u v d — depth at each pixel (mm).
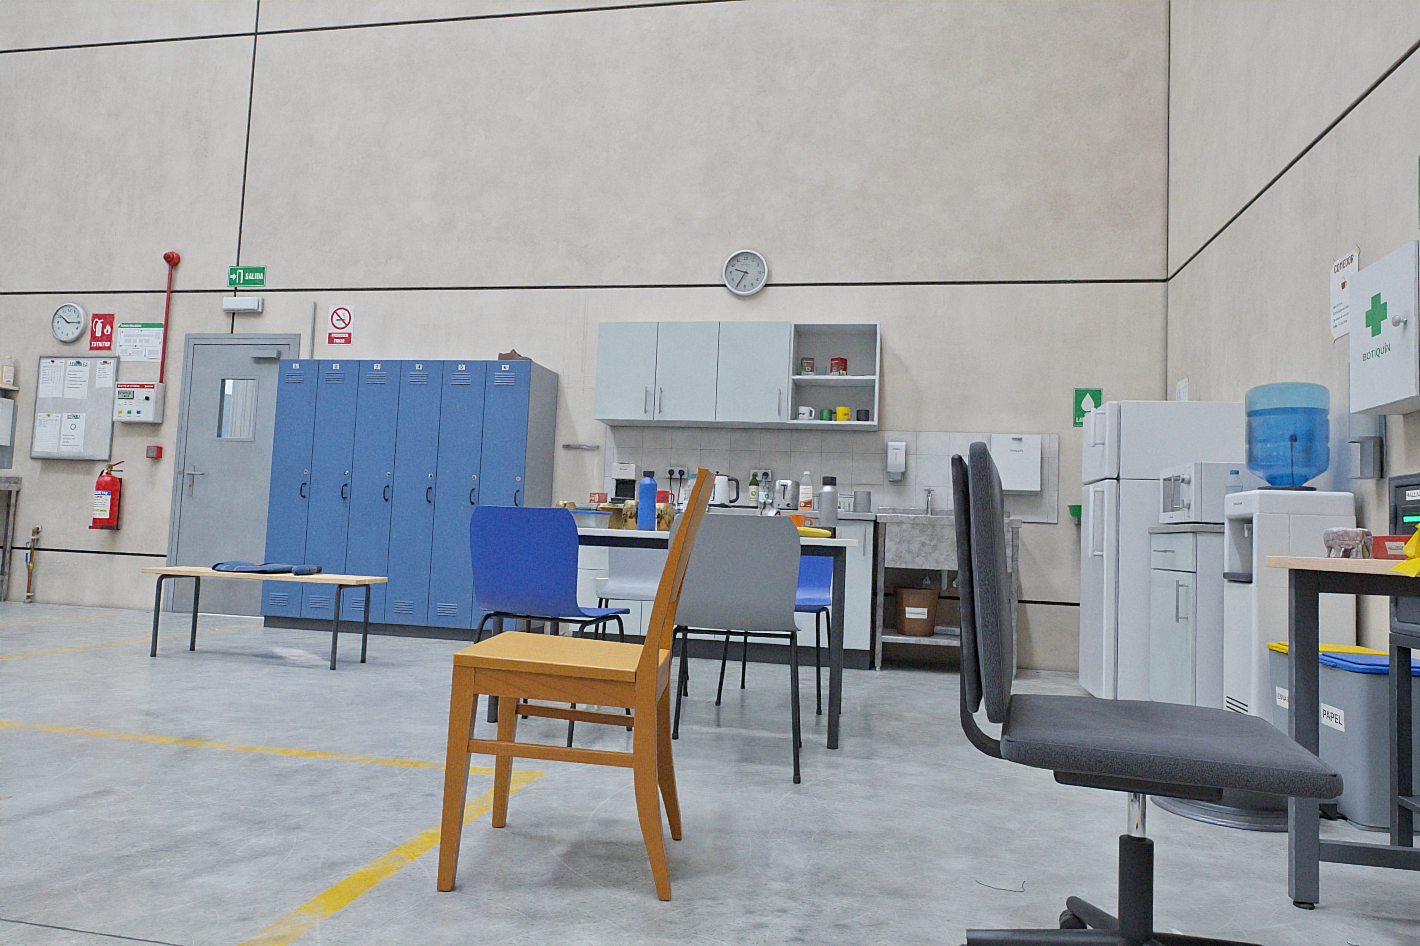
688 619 2875
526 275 6383
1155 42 5697
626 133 6320
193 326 6864
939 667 5484
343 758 2803
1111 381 5598
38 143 7261
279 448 6087
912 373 5829
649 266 6217
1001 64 5867
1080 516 5282
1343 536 1808
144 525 6817
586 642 2198
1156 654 4035
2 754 2684
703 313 6120
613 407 5842
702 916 1753
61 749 2767
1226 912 1883
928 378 5808
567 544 2988
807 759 3043
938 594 5366
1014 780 2883
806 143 6073
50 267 7151
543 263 6366
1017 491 5578
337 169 6731
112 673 4094
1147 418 4251
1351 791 2541
